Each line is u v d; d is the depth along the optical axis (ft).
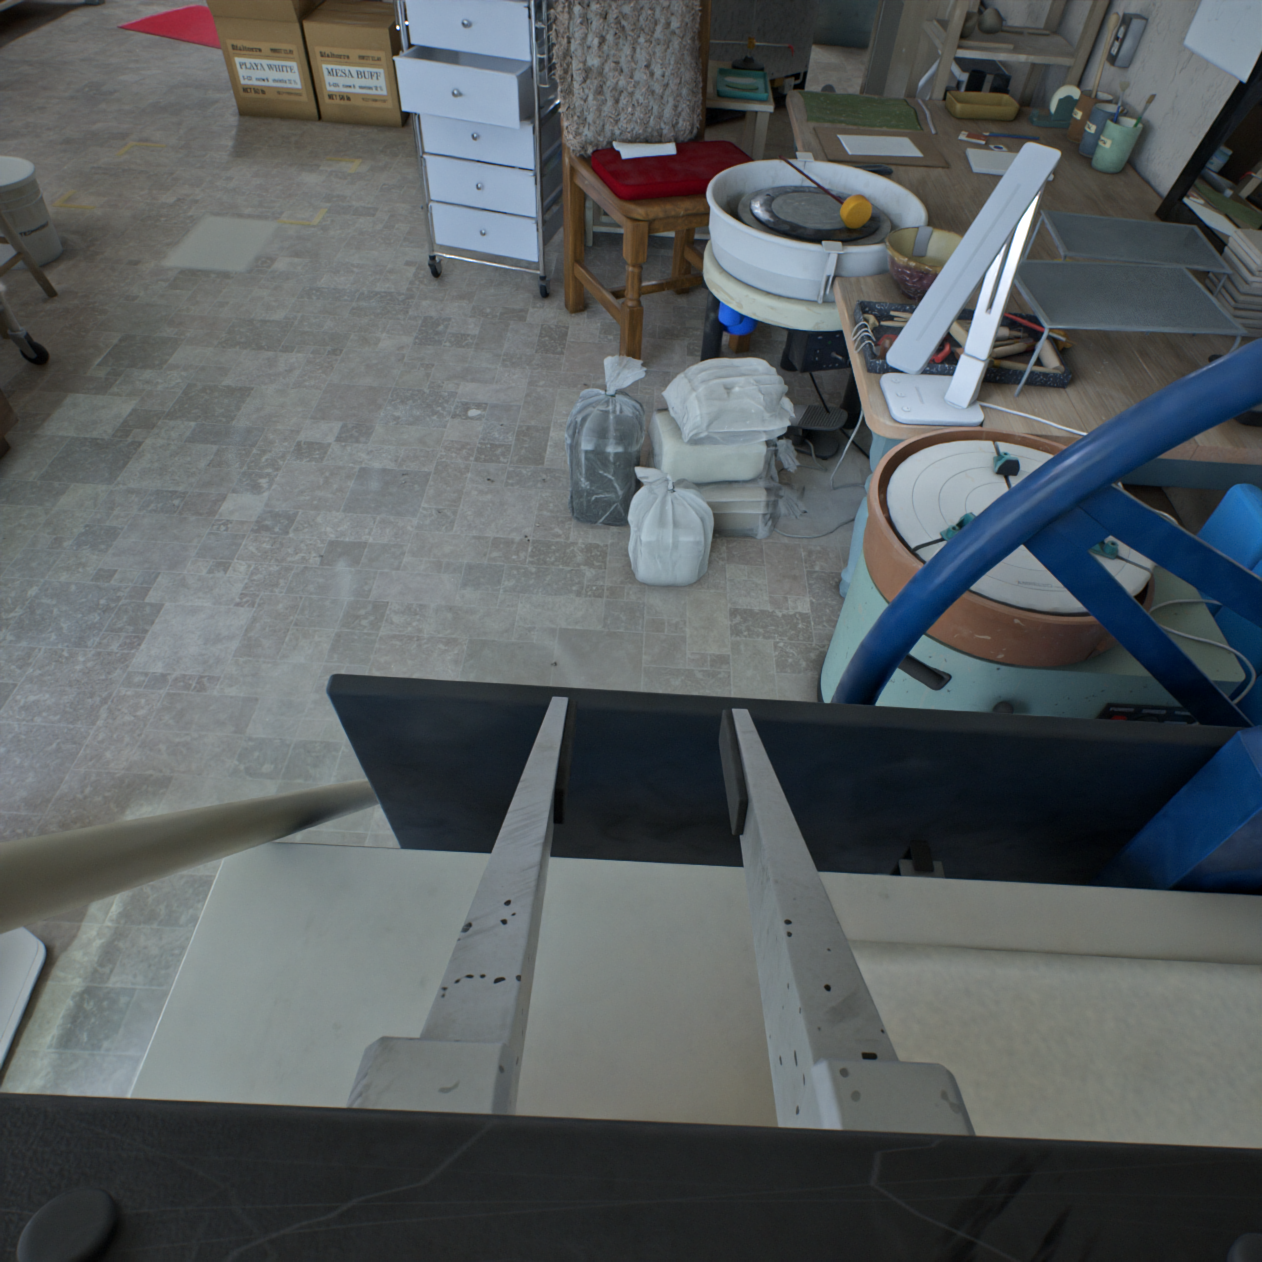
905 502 4.171
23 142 10.546
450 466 6.725
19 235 8.212
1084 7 8.922
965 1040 1.191
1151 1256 0.219
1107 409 4.915
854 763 1.397
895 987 1.234
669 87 7.244
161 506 6.204
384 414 7.142
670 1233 0.215
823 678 5.197
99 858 0.765
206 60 13.122
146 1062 1.115
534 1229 0.213
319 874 1.304
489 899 0.392
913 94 9.885
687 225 7.016
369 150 11.059
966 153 7.686
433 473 6.653
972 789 1.459
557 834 1.684
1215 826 1.312
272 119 11.597
